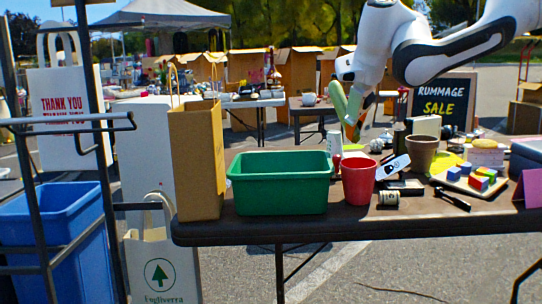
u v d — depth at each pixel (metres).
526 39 28.774
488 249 2.169
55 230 1.230
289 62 5.949
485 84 11.116
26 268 1.095
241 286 1.951
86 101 1.103
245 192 0.894
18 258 1.260
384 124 5.929
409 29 0.757
